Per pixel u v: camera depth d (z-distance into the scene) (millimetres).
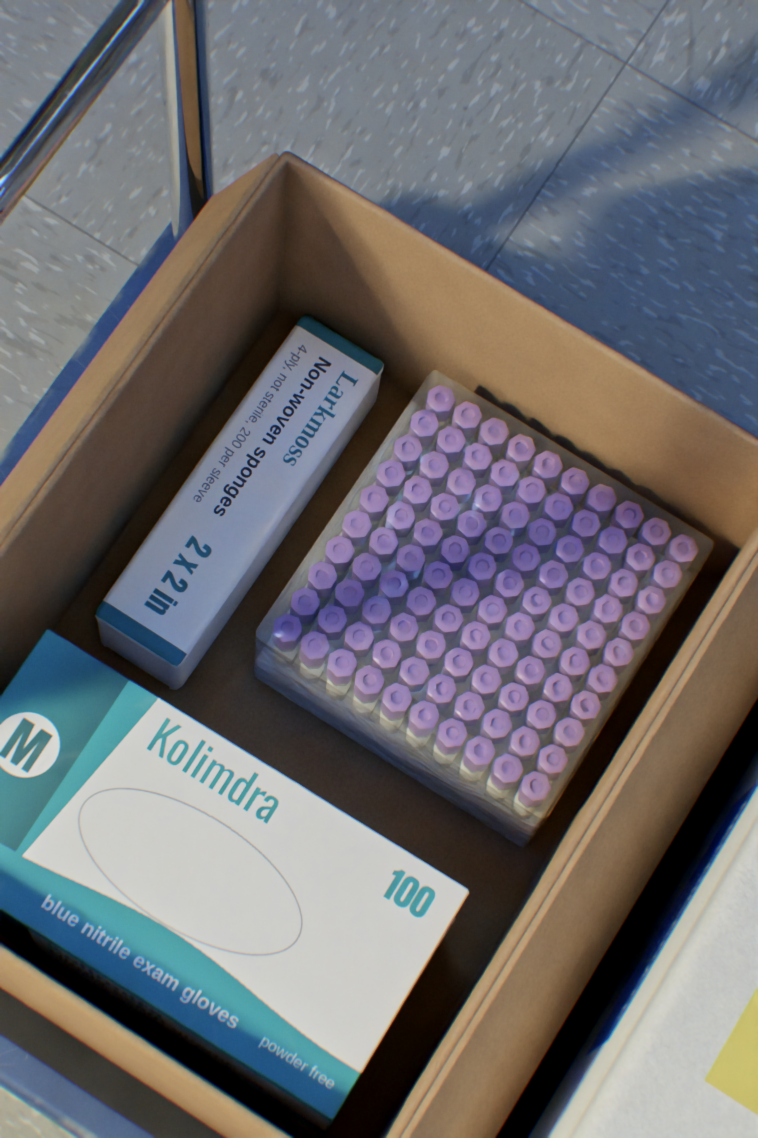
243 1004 1105
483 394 1282
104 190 1554
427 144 1578
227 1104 1038
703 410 1146
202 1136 1218
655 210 1573
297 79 1586
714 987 1020
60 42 1584
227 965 1110
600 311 1550
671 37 1612
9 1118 1379
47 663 1147
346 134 1576
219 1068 1173
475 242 1559
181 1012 1103
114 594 1236
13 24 1585
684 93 1600
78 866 1119
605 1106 1004
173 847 1125
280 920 1118
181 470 1317
